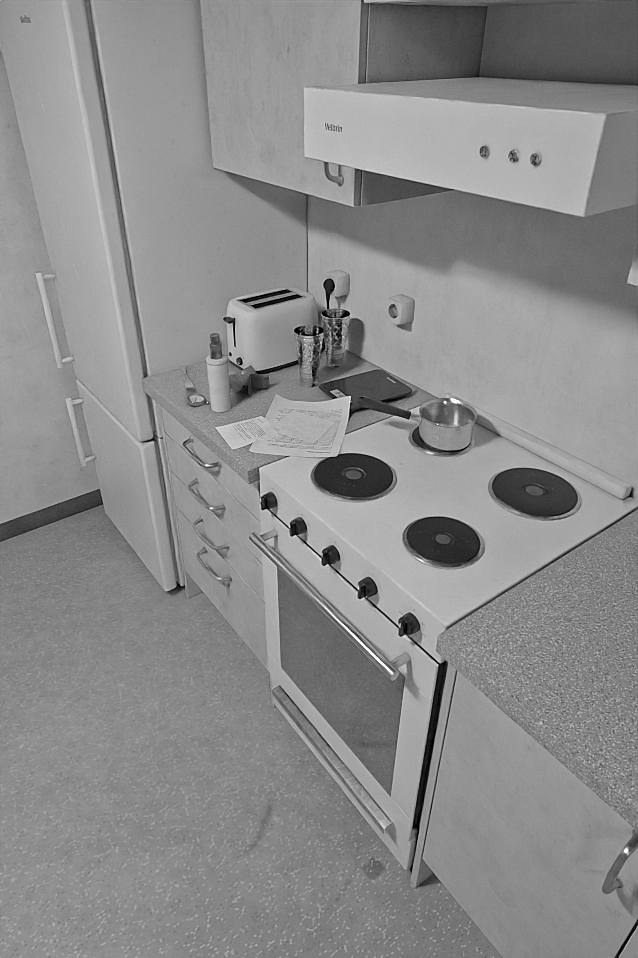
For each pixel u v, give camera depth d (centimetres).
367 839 169.8
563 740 92.7
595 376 138.8
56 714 201.2
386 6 118.4
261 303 189.0
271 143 150.0
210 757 189.1
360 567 127.7
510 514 135.9
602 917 104.3
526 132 83.6
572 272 135.3
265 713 201.2
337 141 112.8
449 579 119.7
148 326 186.8
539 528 132.0
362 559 126.0
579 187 80.3
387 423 167.8
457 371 171.4
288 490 143.3
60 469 271.2
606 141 77.0
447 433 152.2
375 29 119.1
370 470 148.3
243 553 180.7
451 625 111.4
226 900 158.1
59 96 161.2
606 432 141.1
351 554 128.9
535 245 140.3
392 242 175.5
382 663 120.4
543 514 134.5
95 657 219.5
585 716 96.0
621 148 79.3
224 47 152.7
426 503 139.1
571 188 81.1
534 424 156.4
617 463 141.4
